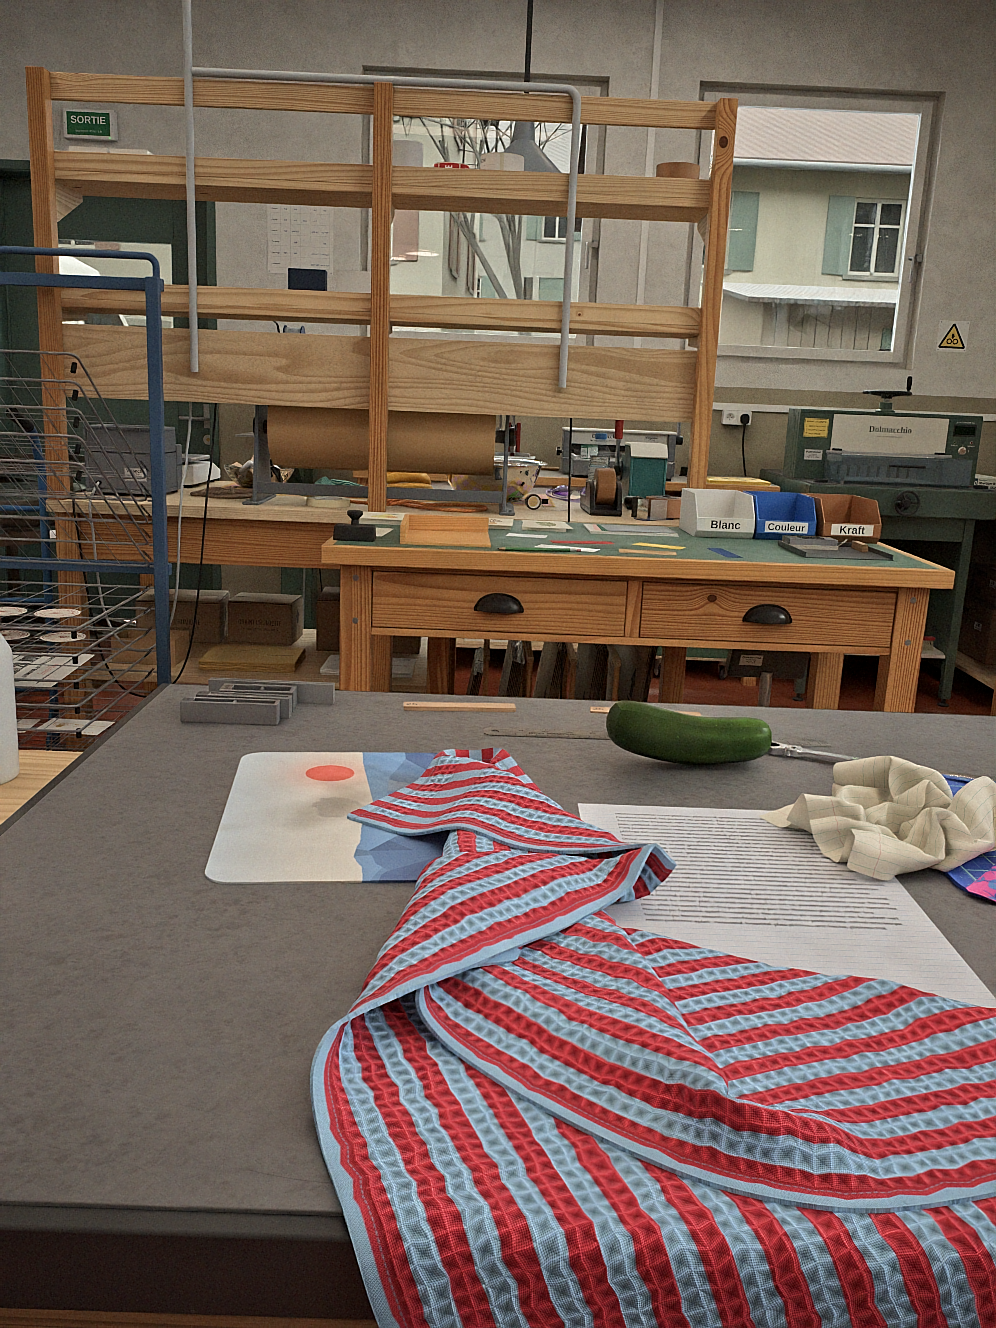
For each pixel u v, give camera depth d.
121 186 2.834
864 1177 0.460
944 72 4.991
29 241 5.326
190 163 2.736
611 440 4.937
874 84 5.002
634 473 3.246
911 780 0.869
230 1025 0.563
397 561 2.284
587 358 2.865
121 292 2.825
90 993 0.586
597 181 2.766
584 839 0.755
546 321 2.843
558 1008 0.560
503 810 0.803
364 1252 0.424
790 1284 0.427
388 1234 0.428
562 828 0.776
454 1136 0.482
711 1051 0.549
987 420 5.333
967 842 0.780
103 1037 0.548
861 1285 0.426
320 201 2.934
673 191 2.772
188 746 0.989
